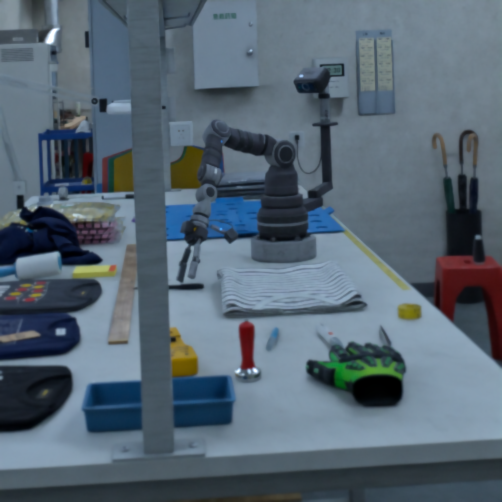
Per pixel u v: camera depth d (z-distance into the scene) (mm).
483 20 5826
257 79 5600
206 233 2300
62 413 1473
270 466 1292
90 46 5724
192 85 5734
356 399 1450
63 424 1427
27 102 8705
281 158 2548
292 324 1918
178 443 1326
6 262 2618
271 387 1552
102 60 5725
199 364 1686
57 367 1651
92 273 2425
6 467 1280
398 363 1518
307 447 1305
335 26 5778
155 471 1284
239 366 1666
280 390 1536
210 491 1320
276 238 2531
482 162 5829
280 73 5762
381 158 5796
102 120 5726
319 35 5773
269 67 5758
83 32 12058
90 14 5723
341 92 5659
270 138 2555
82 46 12058
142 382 1293
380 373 1449
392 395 1475
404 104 5802
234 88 5747
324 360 1680
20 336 1839
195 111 5735
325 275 2207
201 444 1320
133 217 3303
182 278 2282
